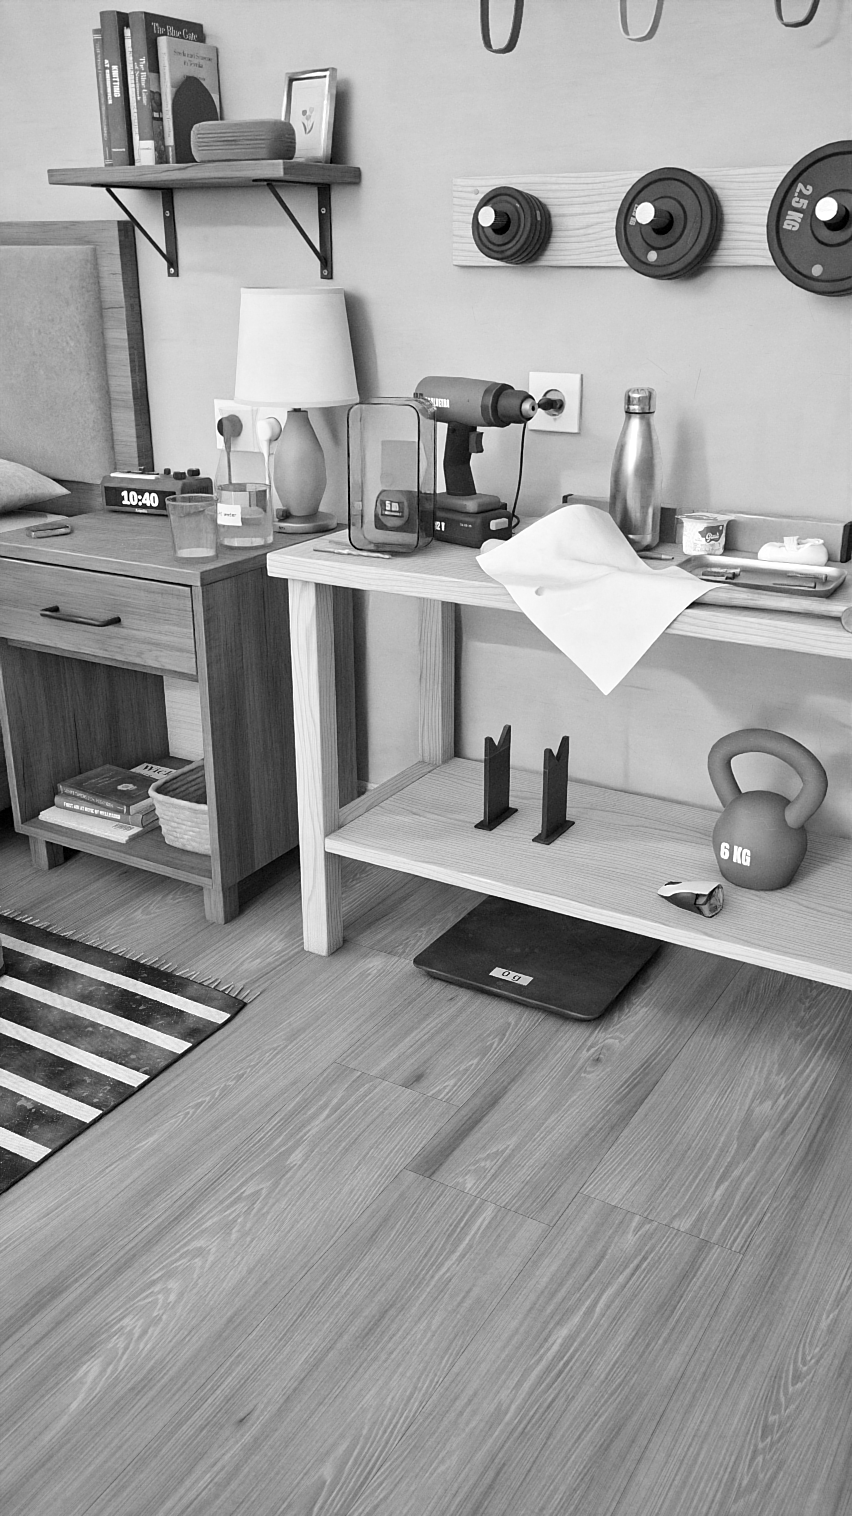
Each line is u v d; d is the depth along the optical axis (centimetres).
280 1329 130.1
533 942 197.7
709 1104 164.0
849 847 187.6
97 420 235.3
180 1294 134.5
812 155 160.4
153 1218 145.0
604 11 174.9
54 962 196.3
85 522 218.5
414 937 204.1
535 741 216.5
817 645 142.1
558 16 178.1
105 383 233.4
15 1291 135.1
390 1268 137.8
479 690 219.0
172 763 250.1
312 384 197.7
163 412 235.0
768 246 165.2
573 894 174.1
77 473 241.7
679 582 150.6
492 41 183.8
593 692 207.9
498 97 185.8
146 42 196.4
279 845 214.8
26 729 220.8
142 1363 126.3
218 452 231.5
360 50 194.2
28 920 209.8
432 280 199.8
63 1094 165.5
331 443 218.6
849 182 159.3
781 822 171.4
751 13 165.9
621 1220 144.5
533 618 157.7
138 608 193.0
